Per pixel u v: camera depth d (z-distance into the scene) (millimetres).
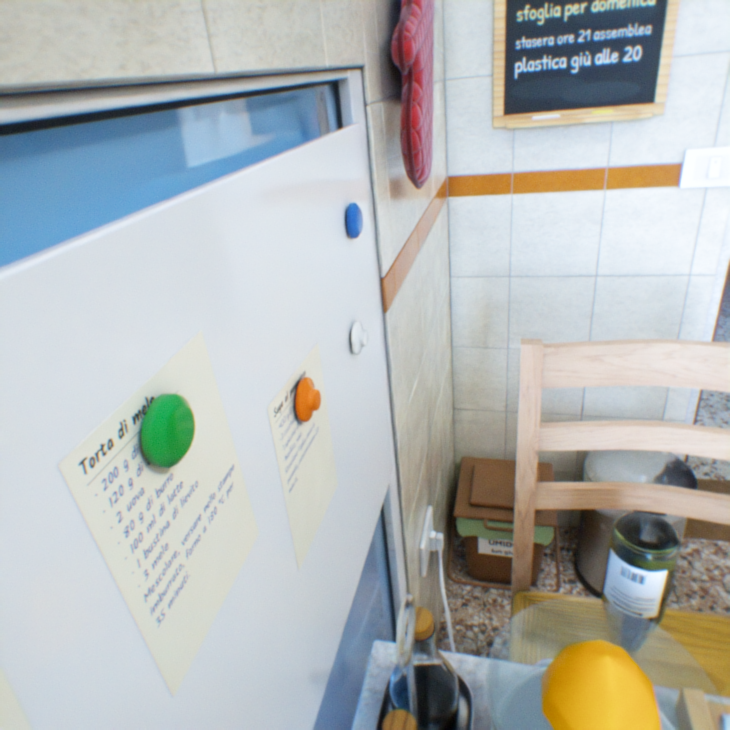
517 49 1124
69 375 200
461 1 1115
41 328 187
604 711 350
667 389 1405
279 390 381
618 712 348
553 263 1321
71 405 201
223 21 303
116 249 221
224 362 307
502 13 1097
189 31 272
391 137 710
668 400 1416
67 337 198
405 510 893
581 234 1274
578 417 1502
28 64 184
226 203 304
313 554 460
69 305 199
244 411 332
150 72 245
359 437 589
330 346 486
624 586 691
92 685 216
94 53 212
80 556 208
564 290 1345
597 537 1387
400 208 779
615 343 807
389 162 704
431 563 1230
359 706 536
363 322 590
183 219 265
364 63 577
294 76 420
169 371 257
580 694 359
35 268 184
